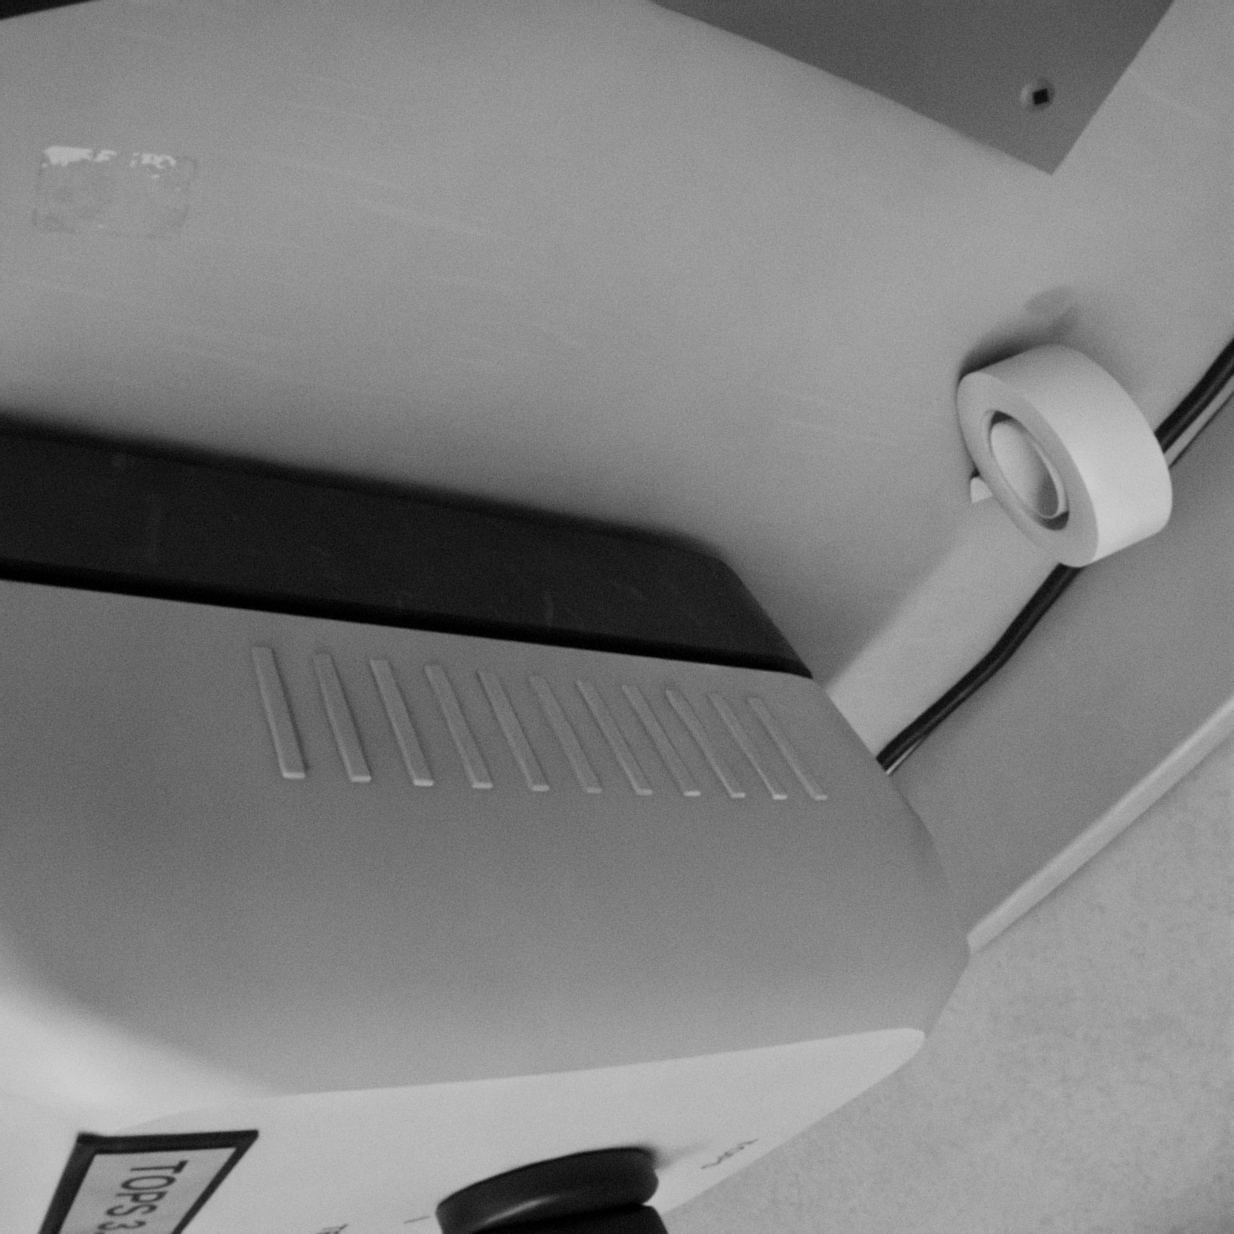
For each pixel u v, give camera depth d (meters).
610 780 0.178
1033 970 0.358
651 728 0.193
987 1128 0.361
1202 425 0.305
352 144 0.175
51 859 0.121
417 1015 0.134
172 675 0.153
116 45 0.148
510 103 0.178
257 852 0.136
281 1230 0.168
